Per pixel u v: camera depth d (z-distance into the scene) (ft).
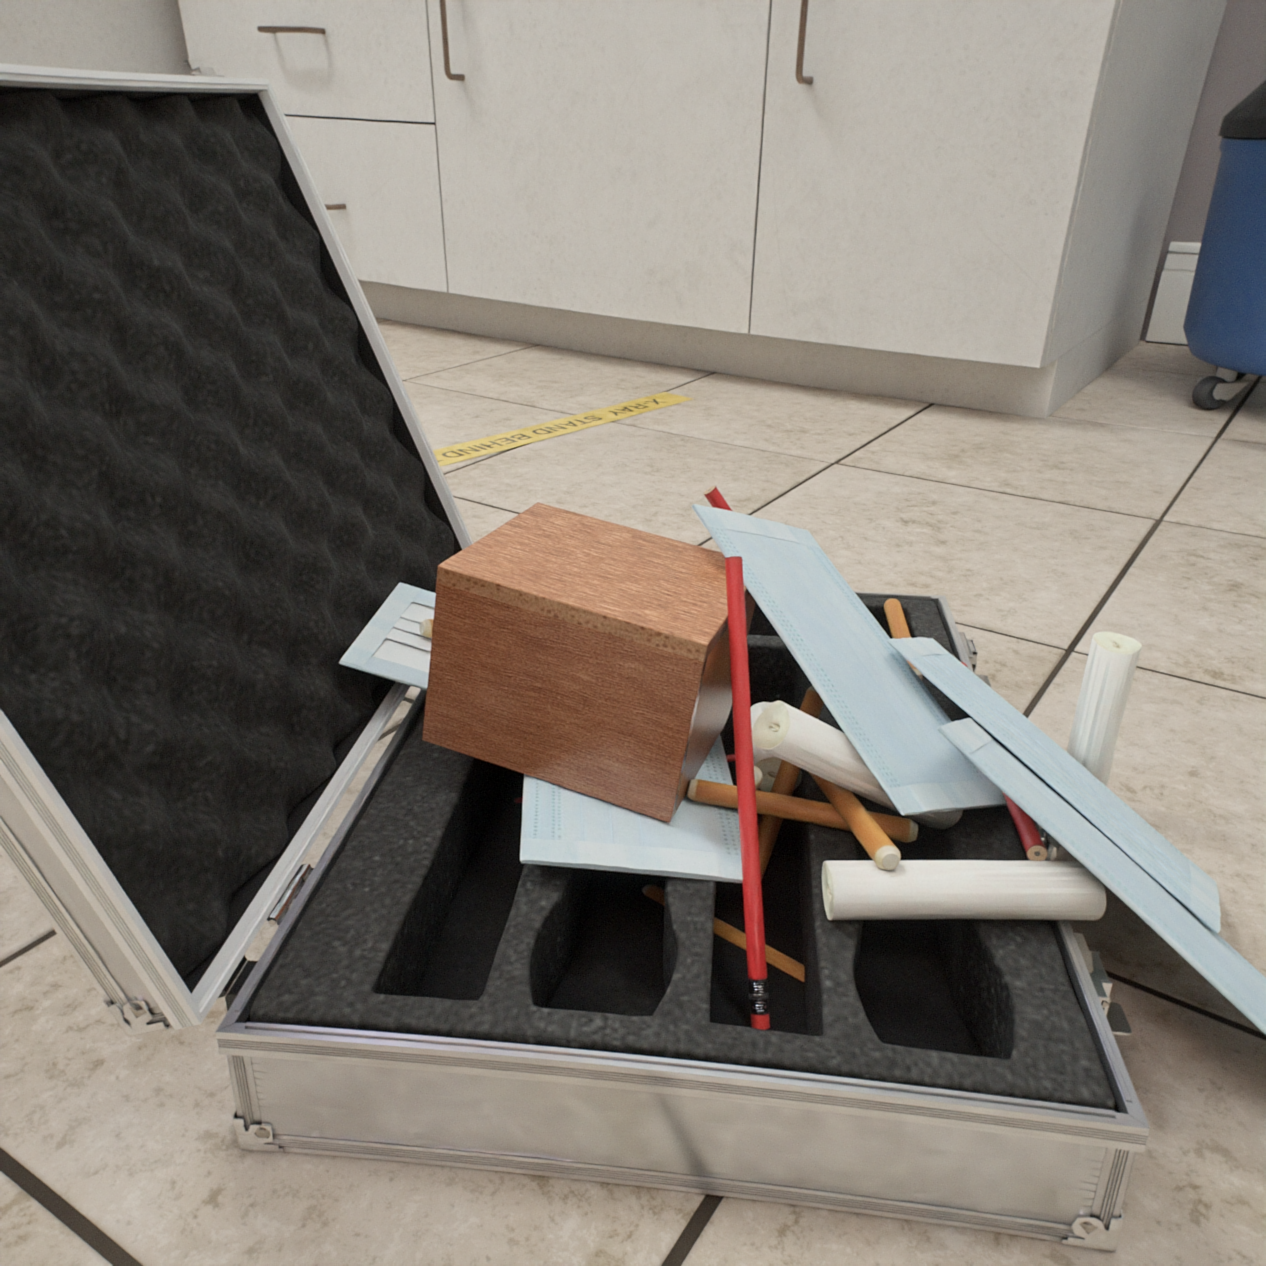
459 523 2.329
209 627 1.480
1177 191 5.261
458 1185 1.259
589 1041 1.198
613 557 1.615
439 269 5.350
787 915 1.615
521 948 1.333
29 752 1.092
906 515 3.273
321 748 1.650
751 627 2.305
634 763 1.499
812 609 1.649
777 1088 1.162
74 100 1.539
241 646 1.556
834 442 3.965
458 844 1.633
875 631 1.749
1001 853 1.514
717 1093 1.175
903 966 1.528
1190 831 1.875
